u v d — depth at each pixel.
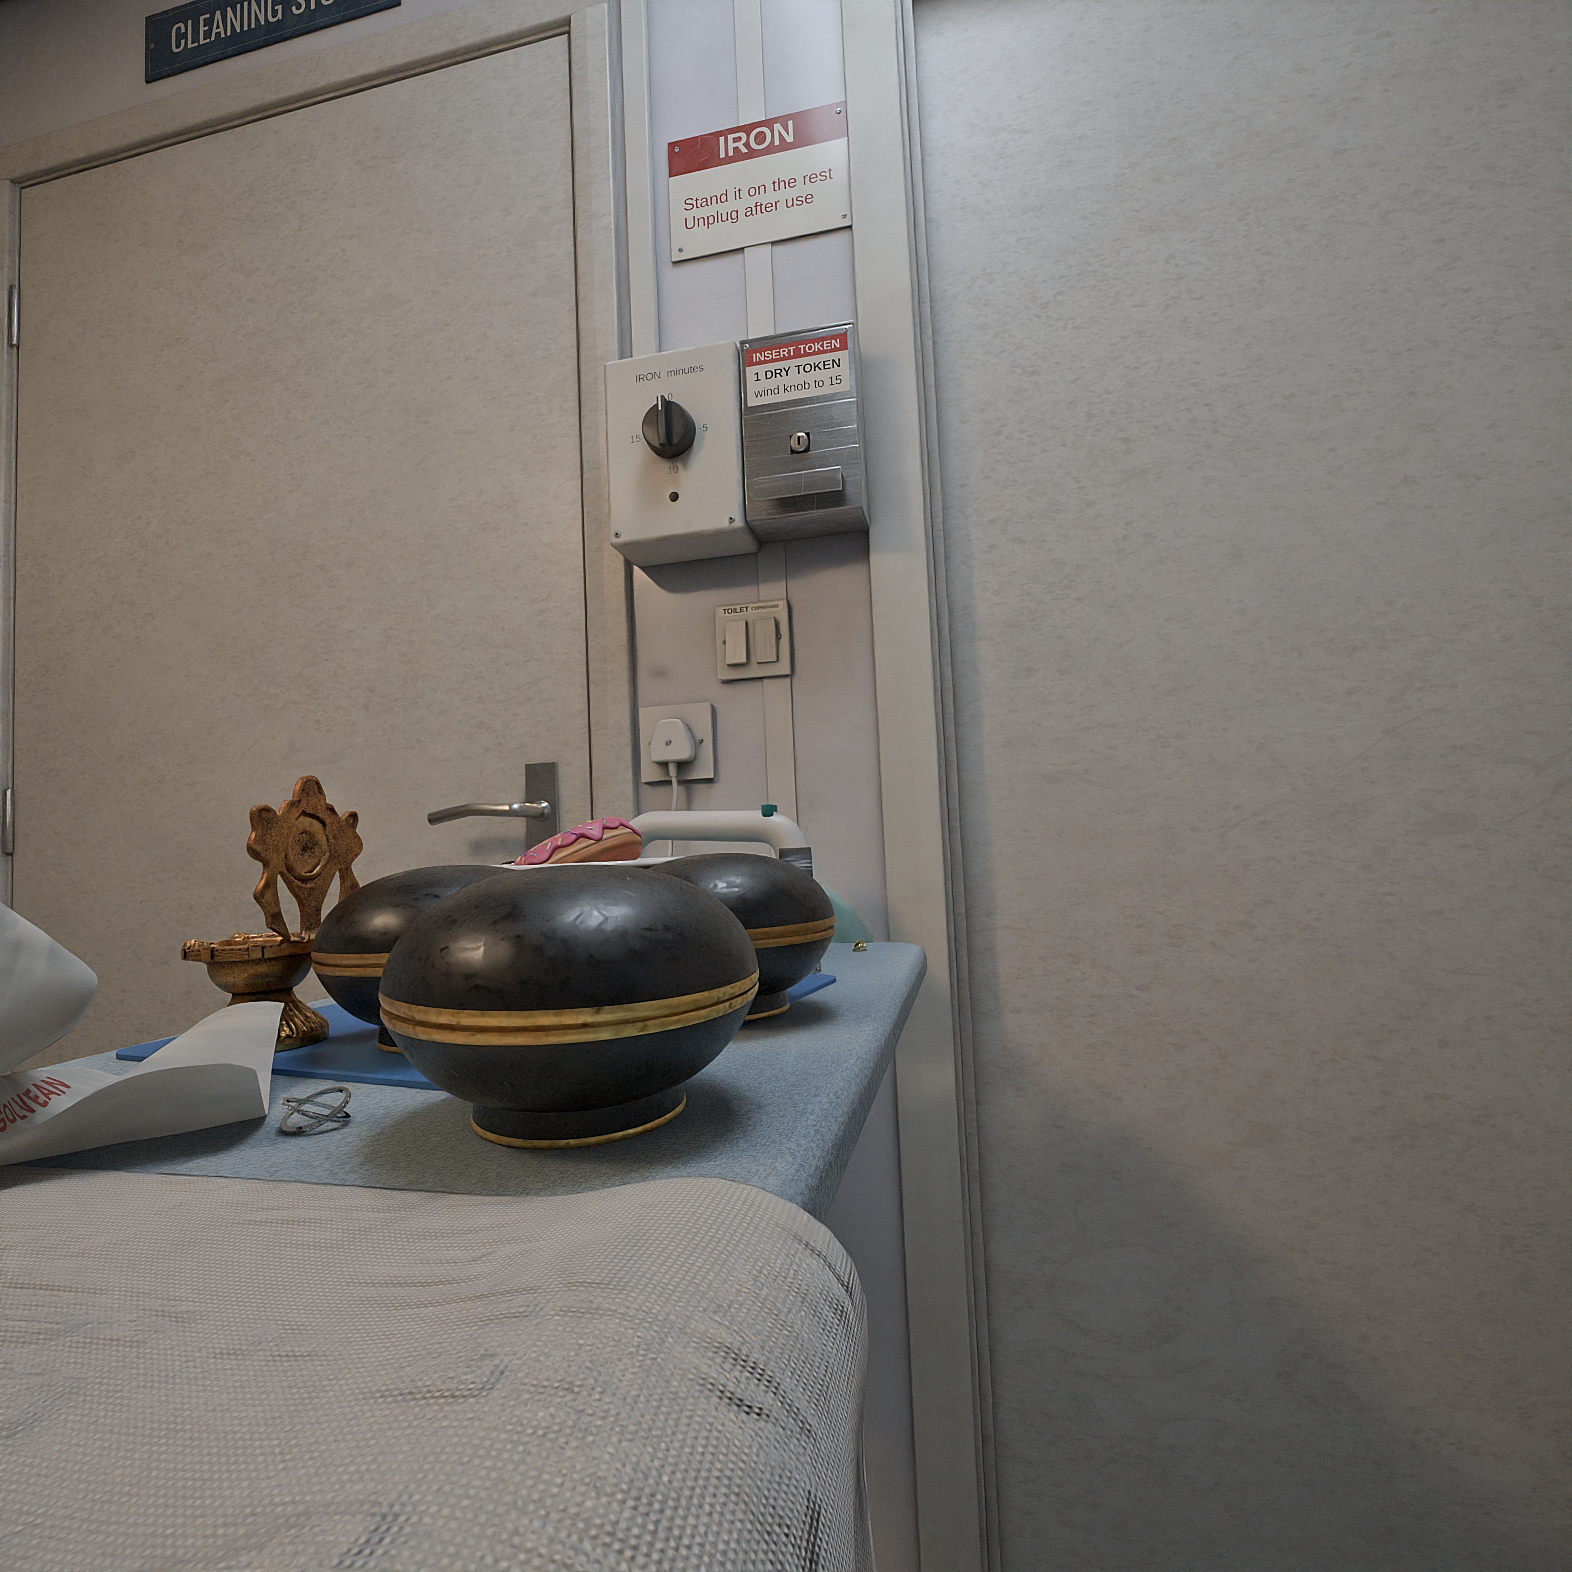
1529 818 0.851
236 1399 0.129
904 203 0.953
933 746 0.918
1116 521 0.953
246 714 1.139
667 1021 0.237
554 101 1.076
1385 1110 0.868
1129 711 0.941
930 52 1.026
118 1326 0.156
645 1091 0.249
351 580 1.111
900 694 0.929
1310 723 0.900
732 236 1.006
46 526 1.234
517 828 1.041
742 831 0.830
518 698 1.048
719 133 1.016
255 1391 0.131
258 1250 0.186
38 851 1.209
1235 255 0.938
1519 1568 0.823
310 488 1.132
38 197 1.268
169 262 1.205
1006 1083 0.952
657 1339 0.132
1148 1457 0.902
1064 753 0.955
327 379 1.134
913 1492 0.899
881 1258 0.918
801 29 1.003
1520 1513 0.825
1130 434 0.954
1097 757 0.946
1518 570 0.863
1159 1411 0.902
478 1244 0.183
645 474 0.934
